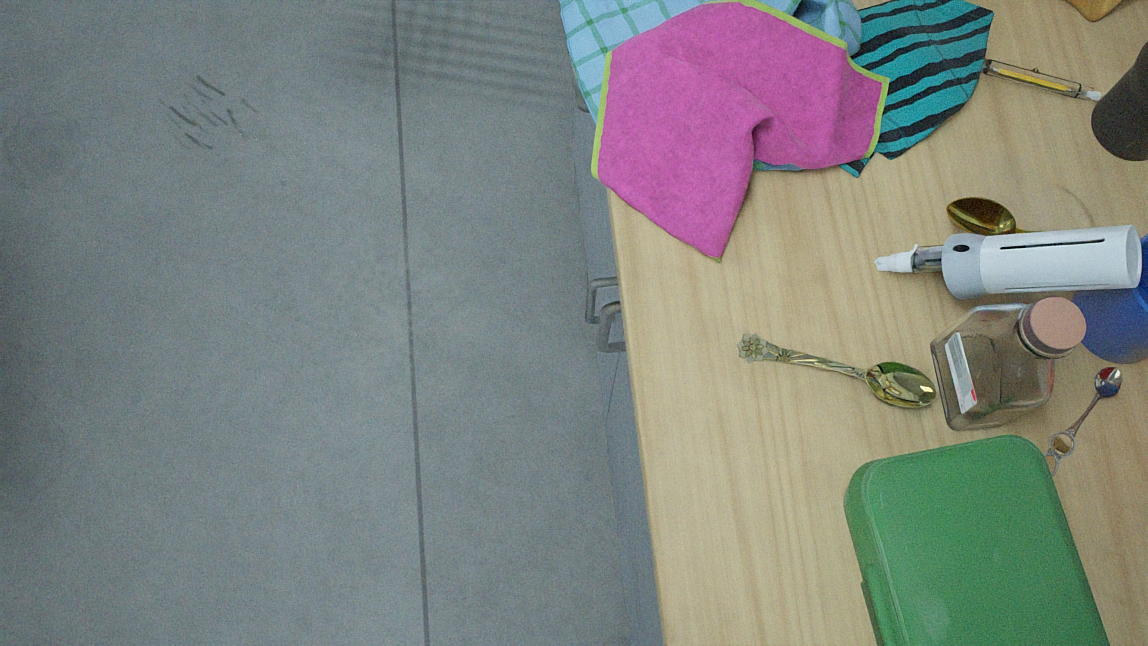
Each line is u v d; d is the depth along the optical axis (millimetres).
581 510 1628
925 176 831
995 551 659
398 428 1668
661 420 761
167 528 1610
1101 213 822
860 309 792
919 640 642
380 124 1852
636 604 1273
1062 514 671
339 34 1914
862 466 701
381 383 1692
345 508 1624
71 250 1763
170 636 1556
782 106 825
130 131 1841
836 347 781
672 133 823
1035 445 689
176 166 1819
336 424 1668
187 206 1793
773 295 795
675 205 804
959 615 646
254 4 1933
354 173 1819
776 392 769
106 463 1642
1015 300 796
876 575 673
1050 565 657
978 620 645
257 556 1597
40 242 1767
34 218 1782
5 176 1808
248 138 1839
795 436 758
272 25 1919
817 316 790
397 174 1819
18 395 1677
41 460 1642
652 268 801
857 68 837
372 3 1938
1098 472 752
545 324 1730
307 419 1670
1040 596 650
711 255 795
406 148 1837
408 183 1814
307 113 1858
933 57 840
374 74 1887
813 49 813
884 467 679
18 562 1589
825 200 822
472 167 1826
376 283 1751
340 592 1581
